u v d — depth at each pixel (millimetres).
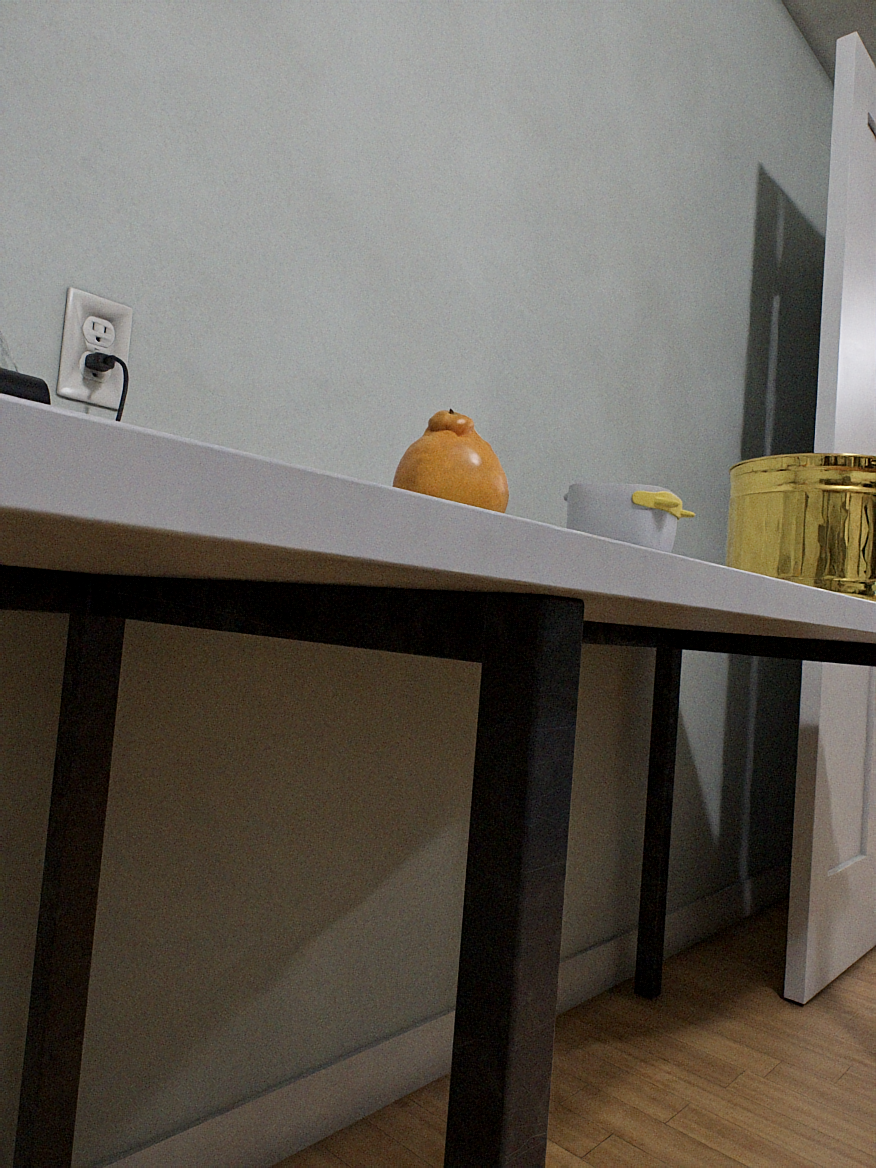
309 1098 1094
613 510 648
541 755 423
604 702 1631
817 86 2428
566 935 1550
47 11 827
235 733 1007
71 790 773
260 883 1039
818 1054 1451
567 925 1552
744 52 2048
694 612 529
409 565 294
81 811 780
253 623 608
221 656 990
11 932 821
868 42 2340
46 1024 761
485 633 447
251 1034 1034
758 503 983
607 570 392
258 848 1036
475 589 436
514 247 1389
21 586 744
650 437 1743
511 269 1385
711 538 1970
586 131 1541
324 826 1113
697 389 1899
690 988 1683
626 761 1699
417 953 1252
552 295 1473
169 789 944
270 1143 1049
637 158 1679
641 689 1738
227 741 999
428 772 1262
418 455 474
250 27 1001
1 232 800
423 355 1234
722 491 2009
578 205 1527
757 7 2100
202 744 974
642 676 1740
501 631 439
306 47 1063
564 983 1533
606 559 391
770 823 2282
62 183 842
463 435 485
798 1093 1319
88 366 855
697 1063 1388
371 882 1179
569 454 1523
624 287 1653
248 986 1029
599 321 1588
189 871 965
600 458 1601
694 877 1942
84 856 783
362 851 1165
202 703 973
